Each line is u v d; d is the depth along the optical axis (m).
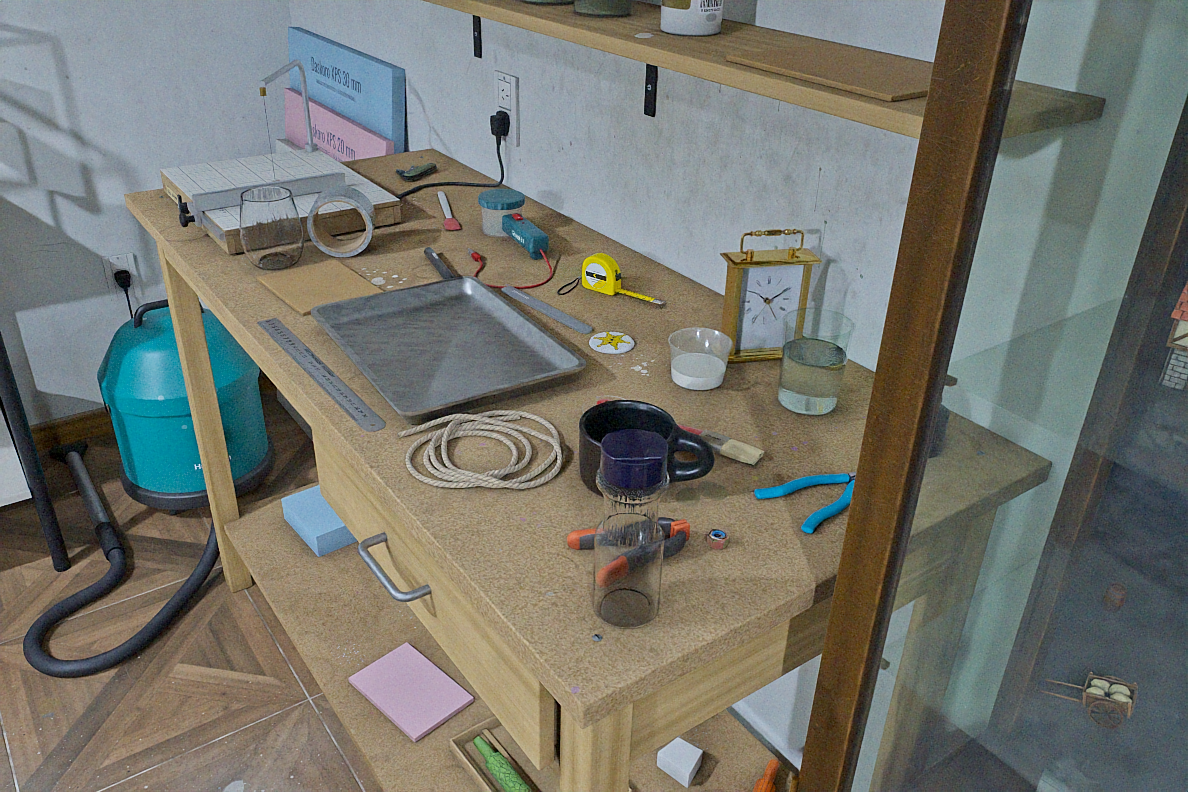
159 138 2.407
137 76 2.321
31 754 1.703
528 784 1.446
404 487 0.943
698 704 0.885
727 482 0.965
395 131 2.059
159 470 2.209
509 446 1.006
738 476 0.975
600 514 0.913
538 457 0.995
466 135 1.875
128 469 2.258
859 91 0.857
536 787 1.451
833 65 0.943
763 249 1.289
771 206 1.256
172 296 1.741
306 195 1.577
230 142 2.509
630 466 0.703
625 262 1.472
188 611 2.027
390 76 2.009
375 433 1.028
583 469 0.936
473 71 1.788
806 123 1.171
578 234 1.573
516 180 1.766
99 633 1.965
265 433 2.392
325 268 1.405
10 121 2.210
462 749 1.498
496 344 1.214
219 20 2.375
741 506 0.930
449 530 0.886
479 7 1.301
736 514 0.919
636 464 0.703
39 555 2.171
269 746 1.731
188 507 2.248
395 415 1.061
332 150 2.278
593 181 1.568
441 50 1.866
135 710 1.794
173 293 1.739
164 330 2.146
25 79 2.193
